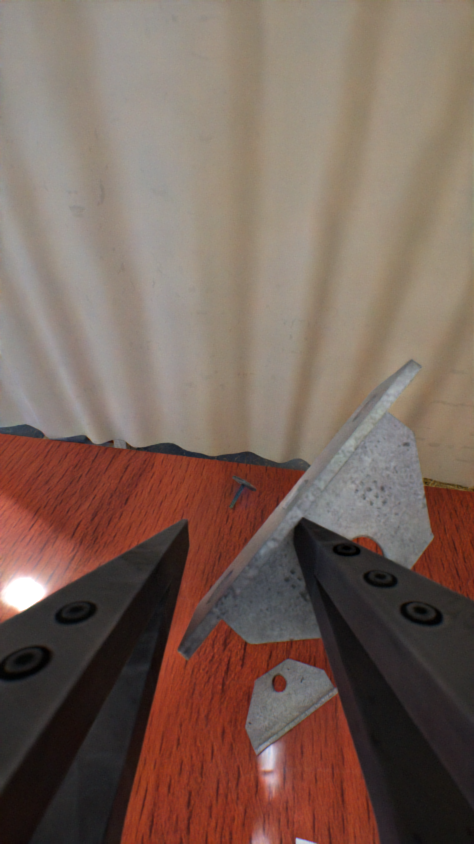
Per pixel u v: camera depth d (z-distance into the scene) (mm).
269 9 230
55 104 269
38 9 236
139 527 453
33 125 286
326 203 293
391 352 388
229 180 291
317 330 382
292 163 284
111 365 444
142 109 272
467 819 53
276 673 340
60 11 239
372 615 56
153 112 271
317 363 416
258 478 511
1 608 382
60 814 53
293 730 313
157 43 243
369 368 403
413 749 60
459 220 291
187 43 237
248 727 311
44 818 53
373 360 396
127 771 59
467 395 408
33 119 283
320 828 272
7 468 519
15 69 264
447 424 442
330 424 461
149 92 264
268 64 248
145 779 290
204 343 400
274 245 330
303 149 275
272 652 355
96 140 290
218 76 247
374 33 228
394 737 61
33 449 546
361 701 65
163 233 332
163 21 234
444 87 236
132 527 453
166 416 518
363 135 267
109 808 54
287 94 257
